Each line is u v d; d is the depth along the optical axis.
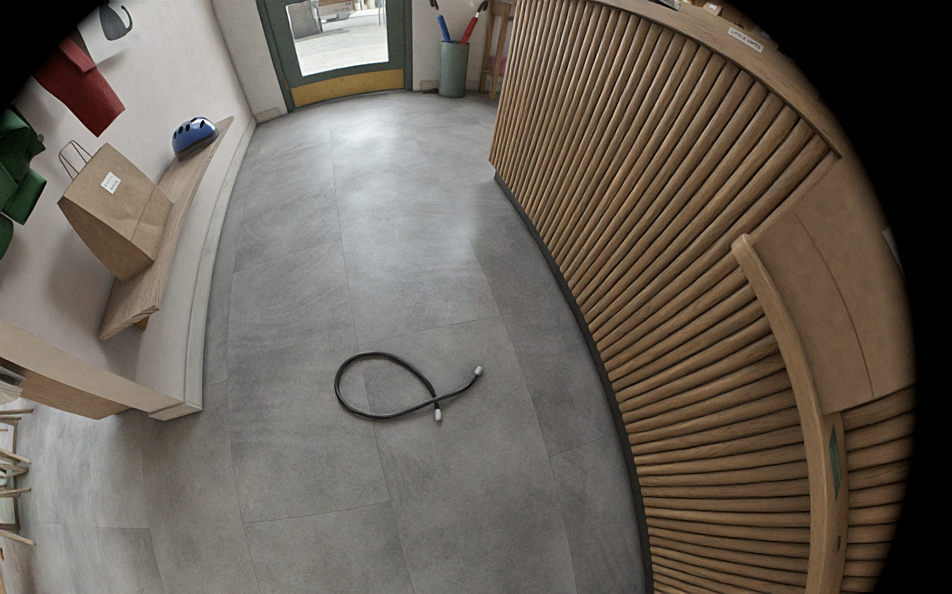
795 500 0.182
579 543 0.693
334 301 0.902
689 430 0.460
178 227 0.483
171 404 0.709
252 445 0.773
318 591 0.660
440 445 0.778
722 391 0.362
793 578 0.138
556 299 0.909
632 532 0.692
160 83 0.379
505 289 0.916
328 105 1.421
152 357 0.600
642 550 0.668
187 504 0.713
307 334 0.869
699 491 0.430
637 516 0.701
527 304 0.901
